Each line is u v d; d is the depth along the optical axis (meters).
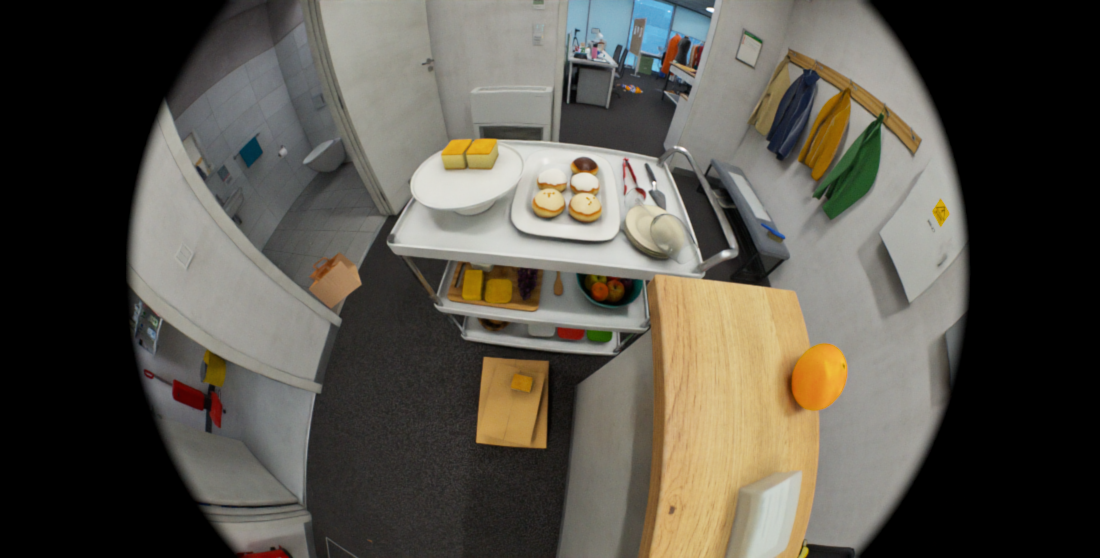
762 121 1.260
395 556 0.486
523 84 1.675
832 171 0.674
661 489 0.132
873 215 0.450
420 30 1.060
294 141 1.656
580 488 0.606
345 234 1.645
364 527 0.553
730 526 0.094
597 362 1.225
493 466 0.913
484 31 1.248
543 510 0.793
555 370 1.198
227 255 0.391
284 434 0.718
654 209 0.591
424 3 0.897
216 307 0.322
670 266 0.532
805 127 0.879
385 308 1.324
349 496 0.650
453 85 1.665
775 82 0.939
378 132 1.249
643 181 0.706
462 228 0.568
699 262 0.526
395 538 0.570
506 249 0.538
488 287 0.864
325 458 0.742
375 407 0.997
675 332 0.208
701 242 1.723
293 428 0.771
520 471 0.908
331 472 0.703
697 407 0.169
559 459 0.949
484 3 1.027
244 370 0.834
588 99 3.088
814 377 0.125
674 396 0.175
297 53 0.848
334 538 0.408
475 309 0.843
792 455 0.121
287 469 0.576
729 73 1.206
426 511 0.721
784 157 1.169
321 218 1.762
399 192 1.697
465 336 1.130
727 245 1.730
